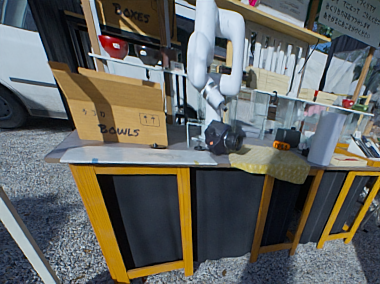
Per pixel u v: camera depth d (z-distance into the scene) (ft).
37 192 5.192
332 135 3.142
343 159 3.921
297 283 4.020
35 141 8.242
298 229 4.259
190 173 2.797
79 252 3.782
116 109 2.404
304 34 3.824
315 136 3.282
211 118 3.329
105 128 2.470
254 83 3.950
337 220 4.993
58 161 1.884
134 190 2.628
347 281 4.296
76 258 3.648
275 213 3.974
